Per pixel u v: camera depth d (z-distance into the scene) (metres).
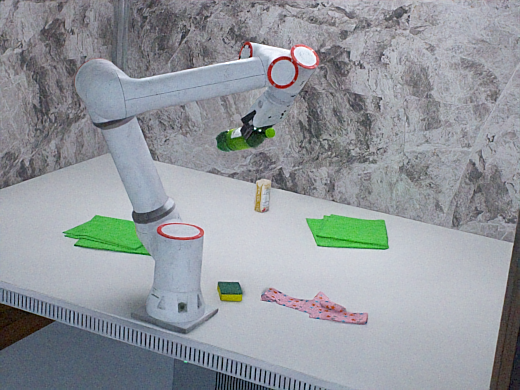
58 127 3.706
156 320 2.579
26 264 2.884
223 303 2.747
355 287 2.933
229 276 2.930
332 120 3.612
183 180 3.767
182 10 3.779
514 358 2.170
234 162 3.825
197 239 2.551
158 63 3.875
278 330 2.616
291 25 3.601
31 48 3.482
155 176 2.633
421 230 3.462
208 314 2.640
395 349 2.570
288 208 3.563
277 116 2.797
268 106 2.734
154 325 2.581
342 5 3.501
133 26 3.887
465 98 3.385
